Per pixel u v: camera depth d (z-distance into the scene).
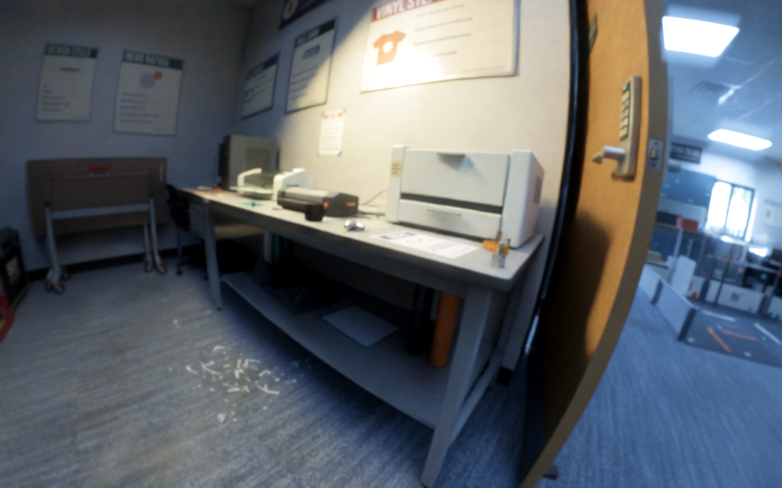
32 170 0.889
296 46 1.674
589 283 0.624
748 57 1.068
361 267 1.550
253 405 0.848
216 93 2.198
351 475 0.647
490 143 1.026
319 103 1.574
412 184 0.744
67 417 0.452
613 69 0.525
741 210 3.114
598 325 0.492
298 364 1.142
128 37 1.306
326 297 1.316
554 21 0.767
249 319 1.444
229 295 1.689
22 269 0.890
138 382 0.757
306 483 0.593
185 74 1.873
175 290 1.595
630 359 1.274
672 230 2.632
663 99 0.333
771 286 2.650
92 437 0.449
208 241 1.360
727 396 0.779
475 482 0.642
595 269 0.597
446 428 0.544
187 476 0.495
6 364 0.437
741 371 0.934
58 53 0.869
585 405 0.492
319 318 1.149
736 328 1.505
